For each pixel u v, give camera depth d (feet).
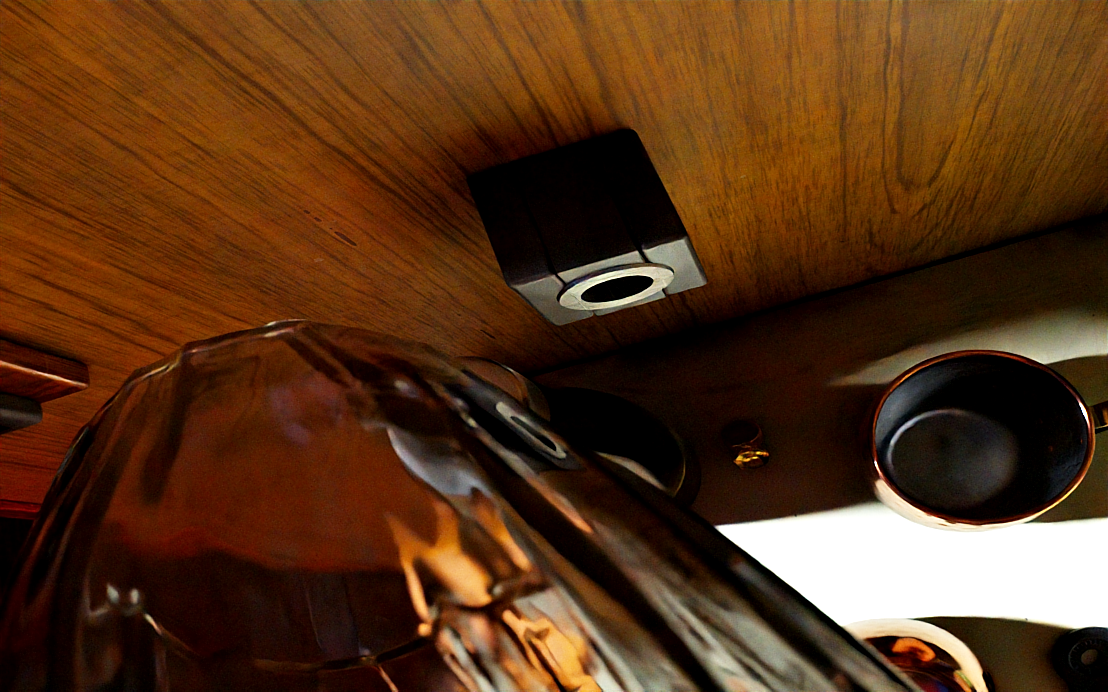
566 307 0.960
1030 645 1.357
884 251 1.483
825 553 1.483
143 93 0.675
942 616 1.406
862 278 1.603
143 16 0.592
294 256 1.017
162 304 1.053
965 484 1.465
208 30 0.625
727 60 0.826
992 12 0.829
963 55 0.903
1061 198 1.425
